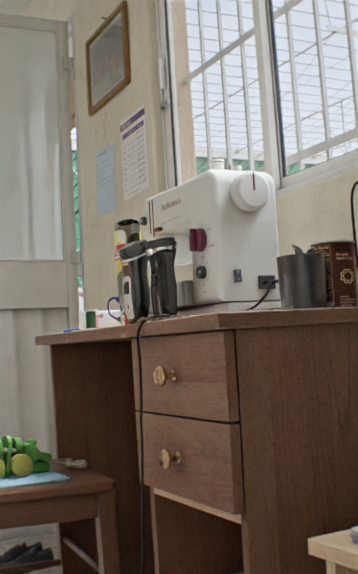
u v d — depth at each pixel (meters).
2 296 2.958
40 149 3.091
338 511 1.186
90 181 2.995
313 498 1.168
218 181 1.412
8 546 2.824
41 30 3.129
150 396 1.370
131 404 2.065
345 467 1.198
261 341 1.151
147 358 1.377
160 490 1.391
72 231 3.118
